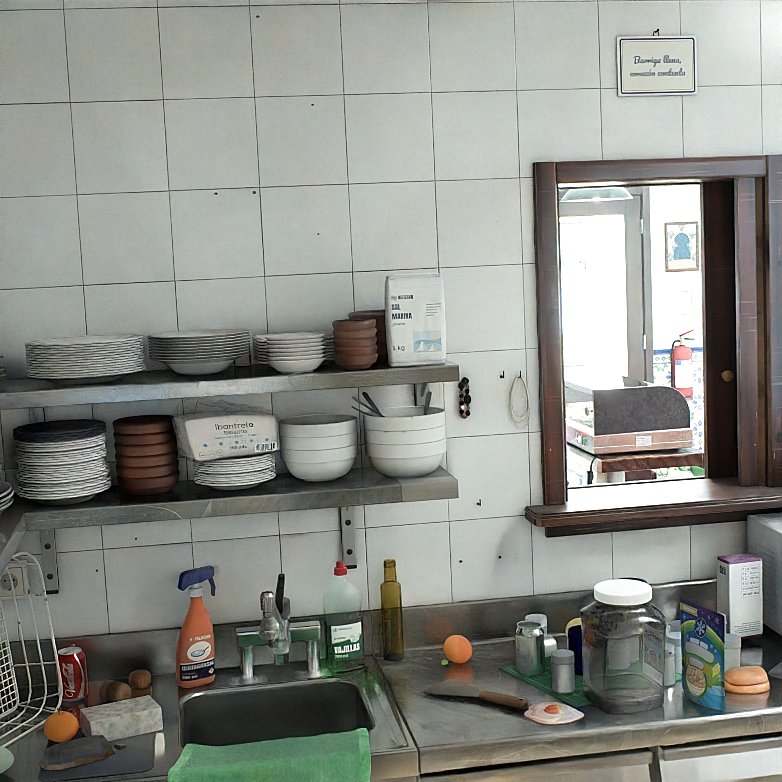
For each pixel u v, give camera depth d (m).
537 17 2.919
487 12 2.899
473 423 3.001
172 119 2.809
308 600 2.983
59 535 2.869
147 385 2.559
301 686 2.868
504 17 2.906
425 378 2.652
